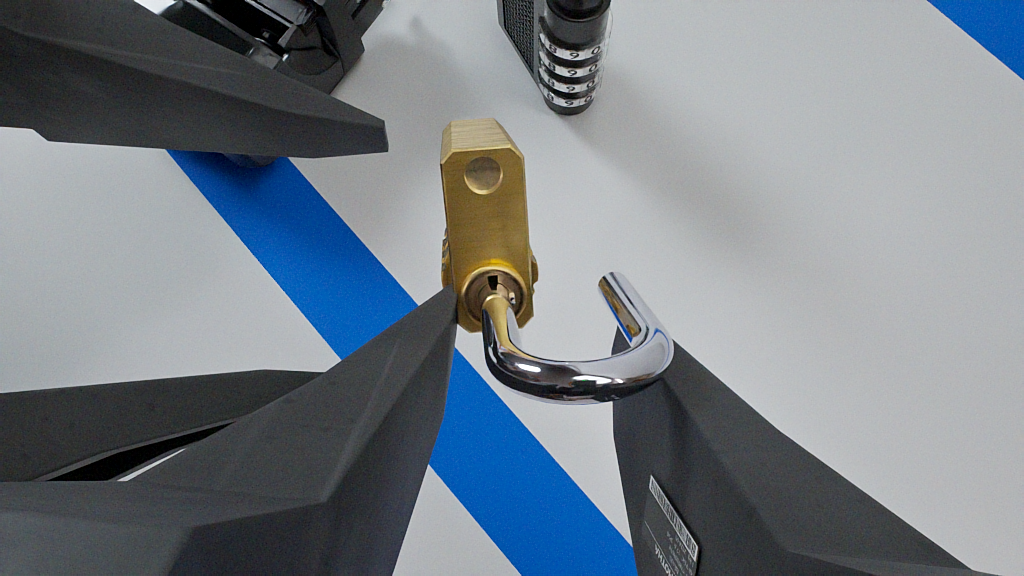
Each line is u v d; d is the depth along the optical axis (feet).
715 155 0.832
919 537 0.197
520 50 0.855
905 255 0.796
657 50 0.868
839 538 0.192
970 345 0.770
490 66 0.867
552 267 0.802
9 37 0.340
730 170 0.826
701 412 0.253
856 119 0.839
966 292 0.784
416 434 0.279
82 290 0.807
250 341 0.788
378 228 0.818
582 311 0.788
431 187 0.829
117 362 0.785
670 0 0.885
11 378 0.783
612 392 0.240
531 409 0.763
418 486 0.306
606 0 0.665
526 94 0.857
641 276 0.797
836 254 0.798
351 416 0.221
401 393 0.239
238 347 0.787
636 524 0.302
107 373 0.783
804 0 0.881
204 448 0.195
